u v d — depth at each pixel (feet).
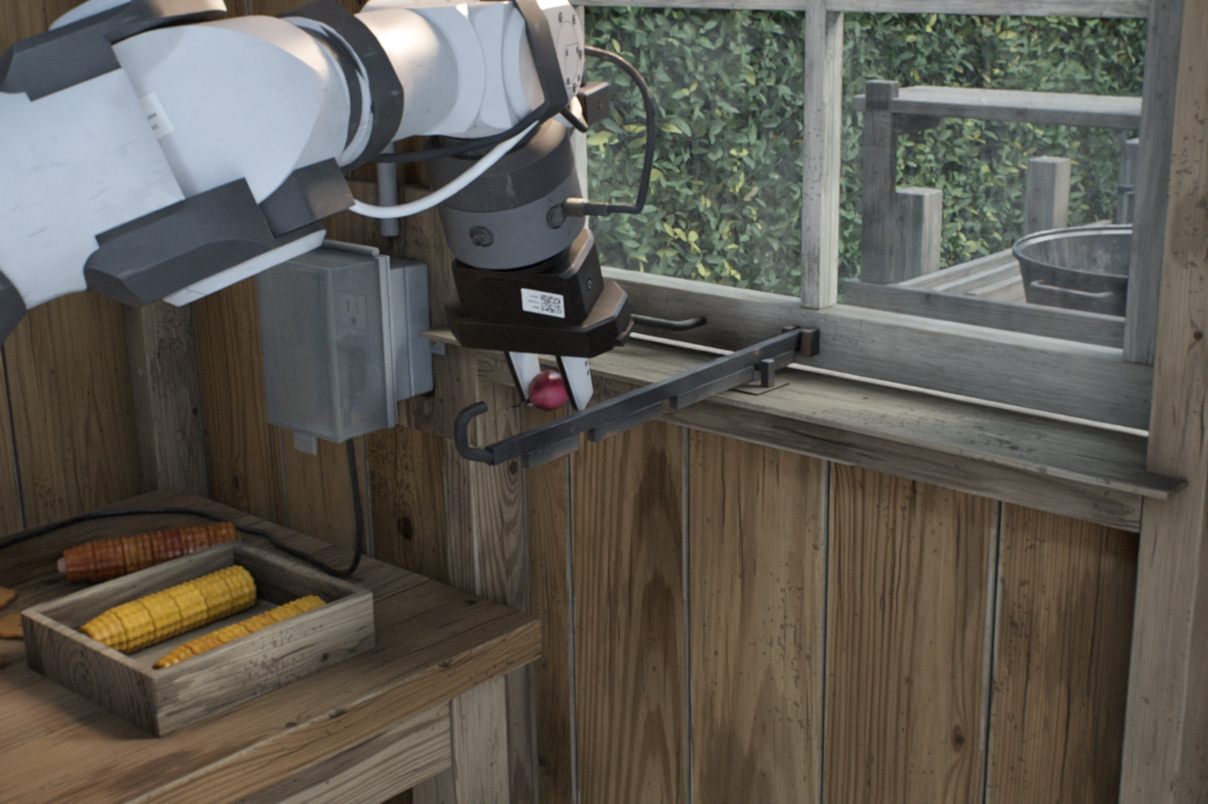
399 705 4.274
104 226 2.116
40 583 4.952
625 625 4.721
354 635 4.398
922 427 3.622
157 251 2.158
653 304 4.406
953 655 3.977
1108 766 3.757
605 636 4.788
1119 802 3.524
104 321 5.734
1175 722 3.391
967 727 3.997
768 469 4.235
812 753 4.352
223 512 5.525
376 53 2.456
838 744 4.284
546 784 5.119
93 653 4.105
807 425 3.859
